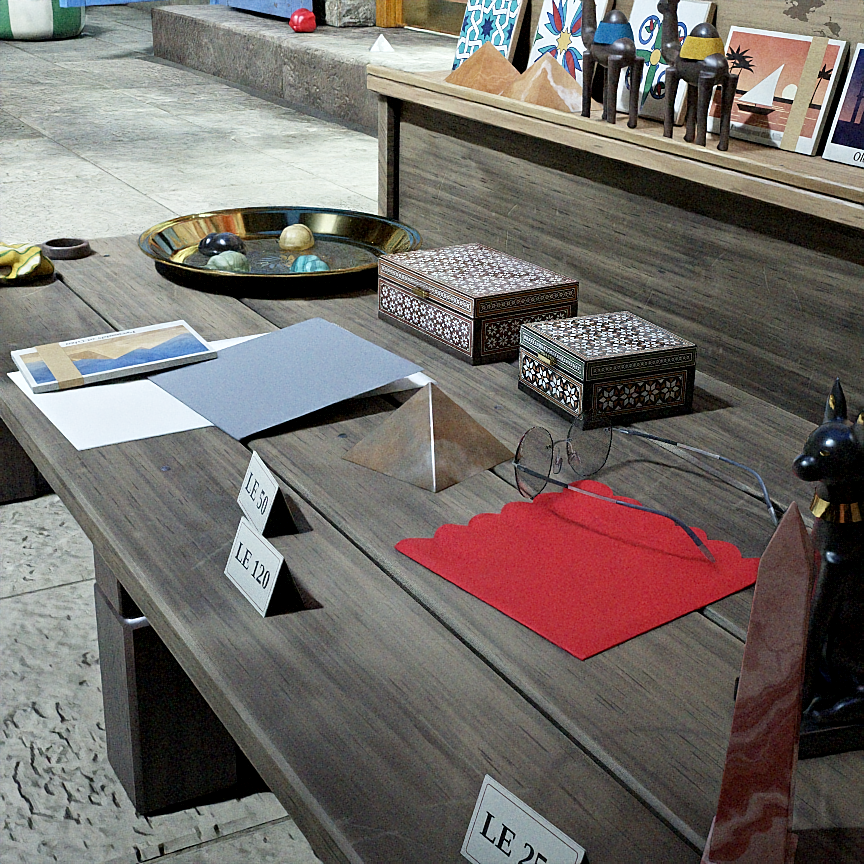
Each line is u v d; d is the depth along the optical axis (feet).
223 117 13.007
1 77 15.372
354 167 10.806
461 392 3.614
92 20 21.874
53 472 3.142
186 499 2.956
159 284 4.536
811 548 1.698
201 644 2.394
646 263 4.331
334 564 2.685
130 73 15.891
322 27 14.944
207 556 2.708
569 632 2.439
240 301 4.413
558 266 4.768
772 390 3.917
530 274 3.978
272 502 2.765
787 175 3.586
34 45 18.417
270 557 2.501
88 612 4.153
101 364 3.659
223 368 3.651
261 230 5.159
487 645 2.407
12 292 4.418
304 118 13.031
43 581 4.338
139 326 4.103
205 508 2.916
